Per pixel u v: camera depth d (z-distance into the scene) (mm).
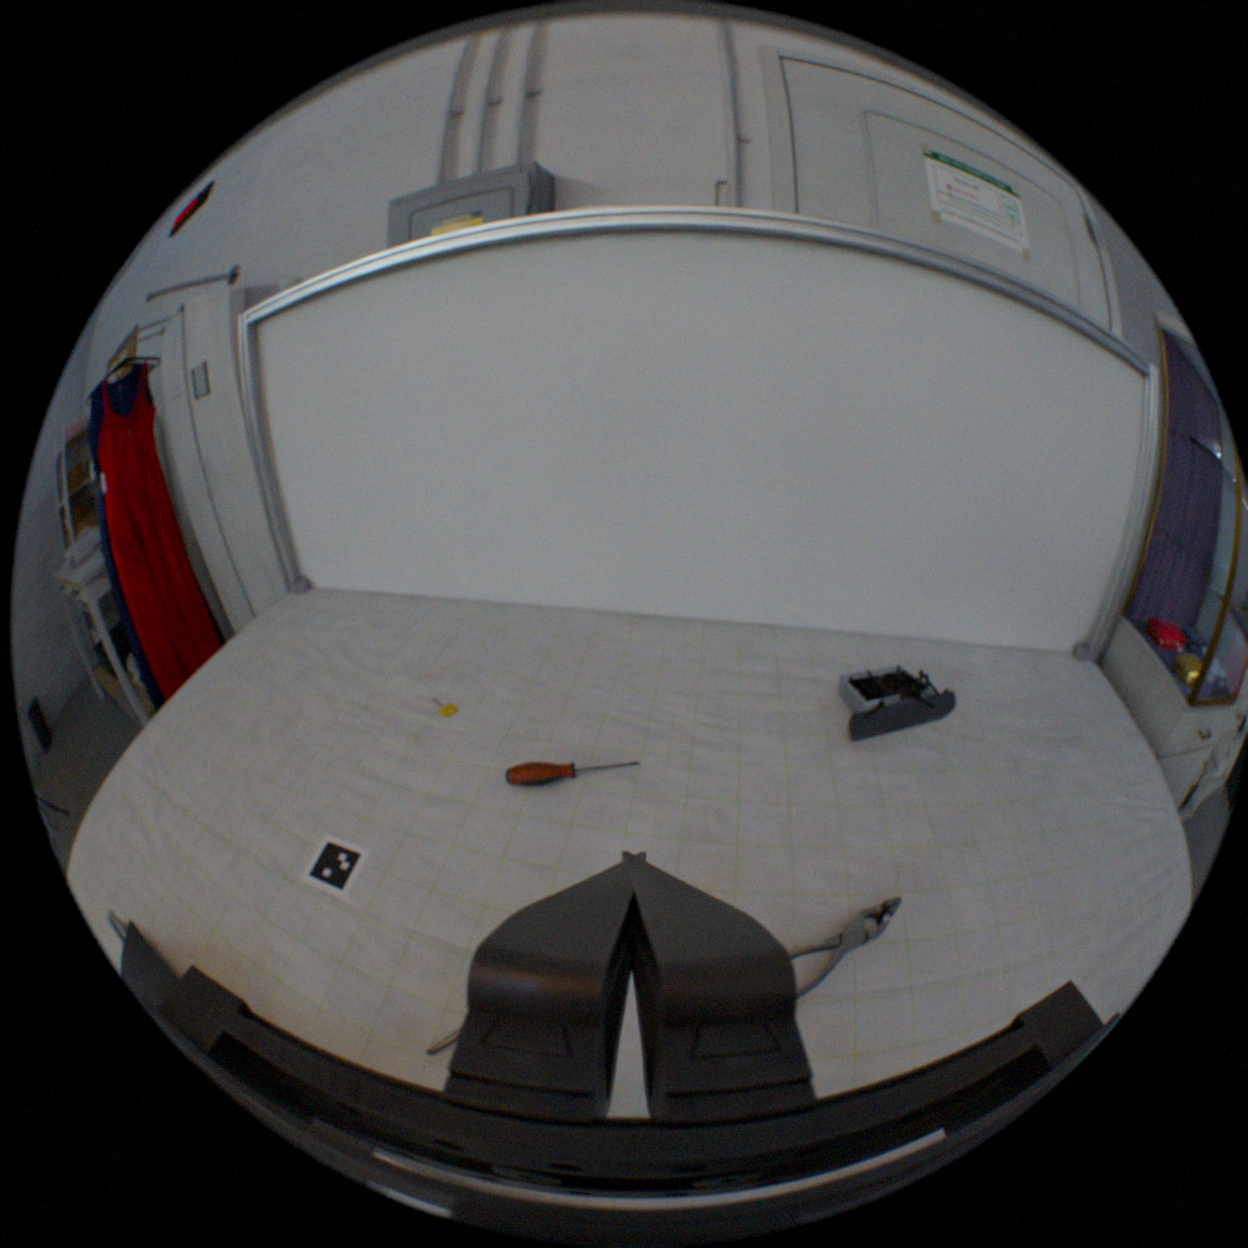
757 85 513
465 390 655
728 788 507
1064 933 274
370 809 462
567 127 649
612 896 88
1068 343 430
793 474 653
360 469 748
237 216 714
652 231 500
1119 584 575
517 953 58
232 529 1179
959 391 534
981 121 325
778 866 420
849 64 366
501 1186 138
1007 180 461
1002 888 351
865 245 438
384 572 856
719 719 601
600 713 611
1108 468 508
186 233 677
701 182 706
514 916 72
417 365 640
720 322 558
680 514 714
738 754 549
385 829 442
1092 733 512
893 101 430
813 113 536
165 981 164
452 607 833
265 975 264
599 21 369
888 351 532
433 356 630
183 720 535
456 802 483
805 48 366
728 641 746
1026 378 490
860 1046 251
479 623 788
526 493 733
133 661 1440
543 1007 52
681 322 566
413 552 822
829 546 699
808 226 444
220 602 1631
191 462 1048
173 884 303
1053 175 324
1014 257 603
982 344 486
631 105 600
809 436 620
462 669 683
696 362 593
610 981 62
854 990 299
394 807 469
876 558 694
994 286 423
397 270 554
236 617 1424
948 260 418
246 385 650
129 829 332
